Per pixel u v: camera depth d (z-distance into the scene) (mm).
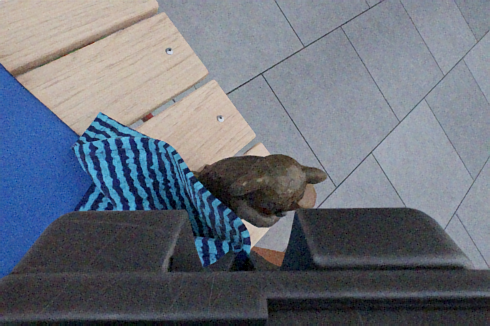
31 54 207
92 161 179
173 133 240
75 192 196
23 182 186
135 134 220
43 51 211
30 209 184
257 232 255
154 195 193
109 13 236
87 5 229
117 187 181
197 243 158
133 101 231
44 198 188
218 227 167
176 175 194
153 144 180
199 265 51
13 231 178
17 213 181
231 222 144
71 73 216
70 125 209
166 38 253
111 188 181
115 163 181
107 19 234
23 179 186
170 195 201
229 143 260
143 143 180
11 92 192
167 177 196
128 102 229
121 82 230
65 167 197
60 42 216
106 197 184
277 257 629
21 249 178
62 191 192
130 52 237
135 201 183
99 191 197
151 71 242
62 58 215
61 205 191
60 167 196
